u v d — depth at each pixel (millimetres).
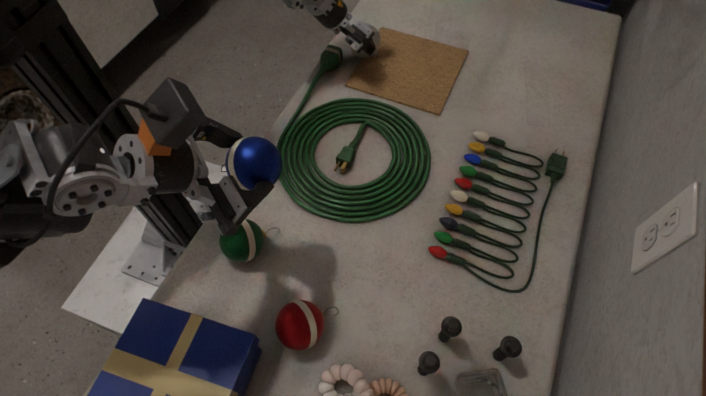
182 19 2151
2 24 390
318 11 749
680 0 716
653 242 489
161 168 382
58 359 1308
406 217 705
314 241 686
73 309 907
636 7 980
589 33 934
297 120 808
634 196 604
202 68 1964
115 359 517
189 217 869
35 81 504
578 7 981
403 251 674
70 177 316
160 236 887
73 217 395
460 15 974
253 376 582
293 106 838
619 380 464
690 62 588
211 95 1874
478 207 713
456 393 567
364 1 1007
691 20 639
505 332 607
